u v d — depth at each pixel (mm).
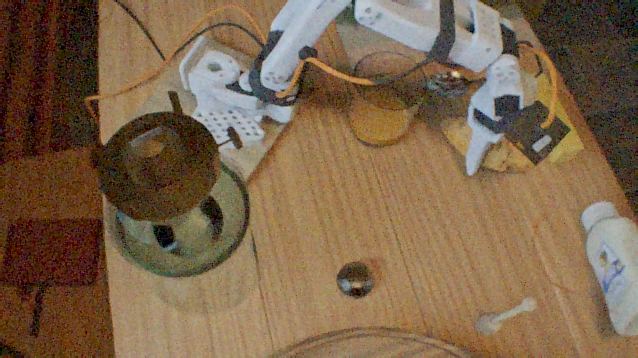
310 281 483
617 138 1531
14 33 1151
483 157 512
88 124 1413
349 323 466
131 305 458
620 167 1477
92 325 725
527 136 410
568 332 473
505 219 530
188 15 639
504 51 397
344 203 526
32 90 1202
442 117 588
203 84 494
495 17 401
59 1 1477
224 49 598
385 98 567
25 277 748
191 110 553
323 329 462
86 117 1424
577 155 578
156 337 446
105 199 508
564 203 544
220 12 645
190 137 315
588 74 1655
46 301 735
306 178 537
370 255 500
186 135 316
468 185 547
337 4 360
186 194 297
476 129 493
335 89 596
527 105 464
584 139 590
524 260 508
